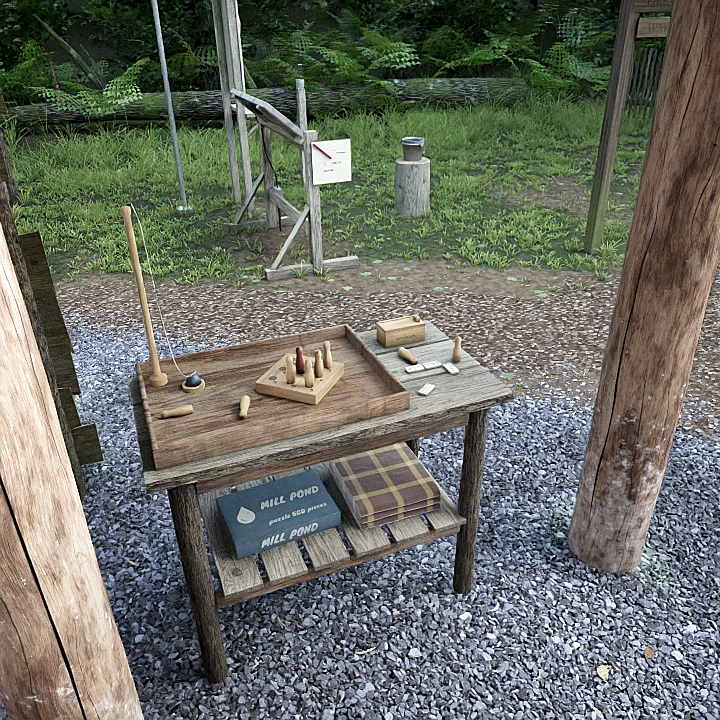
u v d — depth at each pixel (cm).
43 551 94.0
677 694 165.4
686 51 134.8
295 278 429.5
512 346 337.4
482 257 460.0
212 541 174.0
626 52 397.8
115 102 819.3
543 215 551.7
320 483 187.0
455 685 168.5
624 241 486.3
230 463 138.2
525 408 285.5
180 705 164.7
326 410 145.7
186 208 575.0
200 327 364.6
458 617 187.7
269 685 169.7
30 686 103.4
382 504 175.6
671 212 148.6
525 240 492.8
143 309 154.9
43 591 96.4
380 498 177.6
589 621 185.6
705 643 178.5
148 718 162.1
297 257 467.2
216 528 178.4
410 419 152.4
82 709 110.5
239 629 185.1
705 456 252.9
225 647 180.8
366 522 175.5
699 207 145.7
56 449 93.2
